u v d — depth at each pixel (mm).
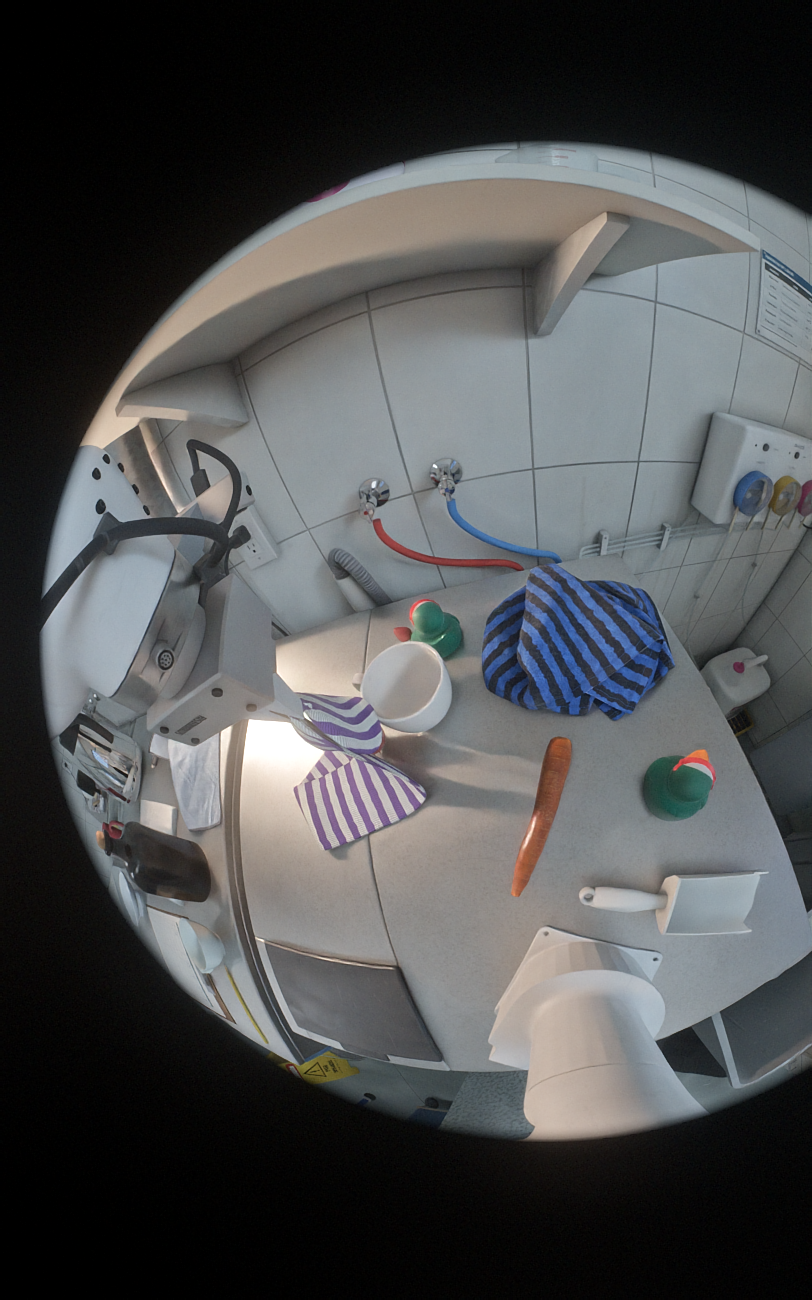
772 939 144
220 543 60
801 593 853
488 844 247
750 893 188
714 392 357
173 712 60
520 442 389
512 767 297
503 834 254
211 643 76
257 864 188
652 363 311
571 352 286
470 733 320
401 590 546
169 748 218
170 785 205
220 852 177
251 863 186
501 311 218
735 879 196
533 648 322
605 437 412
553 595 362
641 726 320
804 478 440
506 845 247
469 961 167
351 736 214
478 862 235
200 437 156
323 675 367
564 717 330
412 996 129
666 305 223
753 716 1245
